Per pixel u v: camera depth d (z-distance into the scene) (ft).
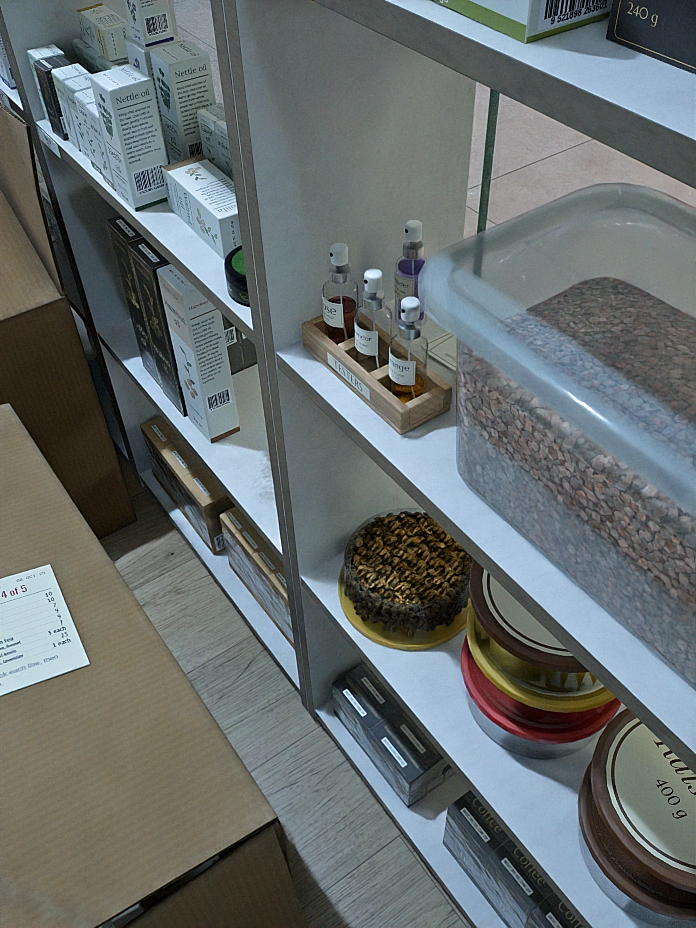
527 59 1.229
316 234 2.309
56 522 3.323
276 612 4.213
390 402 2.194
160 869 2.387
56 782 2.540
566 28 1.293
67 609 3.010
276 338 2.451
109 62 3.255
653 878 2.225
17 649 2.864
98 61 3.285
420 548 3.094
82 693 2.772
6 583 3.066
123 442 5.292
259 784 3.921
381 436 2.230
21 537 3.245
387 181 2.345
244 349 4.029
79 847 2.407
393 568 3.035
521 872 3.149
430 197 2.478
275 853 2.602
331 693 4.030
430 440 2.215
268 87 1.964
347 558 3.078
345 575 3.087
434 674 2.964
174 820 2.495
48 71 3.229
